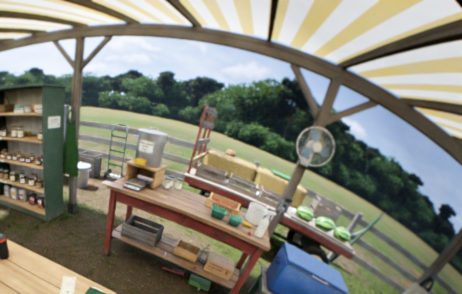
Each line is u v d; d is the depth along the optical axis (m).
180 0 0.899
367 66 0.711
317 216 2.908
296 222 2.604
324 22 0.512
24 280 1.103
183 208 1.933
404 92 0.669
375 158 35.228
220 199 2.168
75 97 2.246
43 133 2.284
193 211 1.920
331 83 1.021
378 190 41.301
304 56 1.013
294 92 29.399
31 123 2.642
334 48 0.751
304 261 1.757
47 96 2.018
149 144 1.900
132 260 2.741
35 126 2.648
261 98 32.944
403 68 0.428
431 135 0.685
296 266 1.707
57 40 1.835
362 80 0.851
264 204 2.764
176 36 1.402
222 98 46.095
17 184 3.019
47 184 2.797
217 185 2.949
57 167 2.795
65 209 3.516
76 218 3.333
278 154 34.242
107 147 7.598
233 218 1.878
